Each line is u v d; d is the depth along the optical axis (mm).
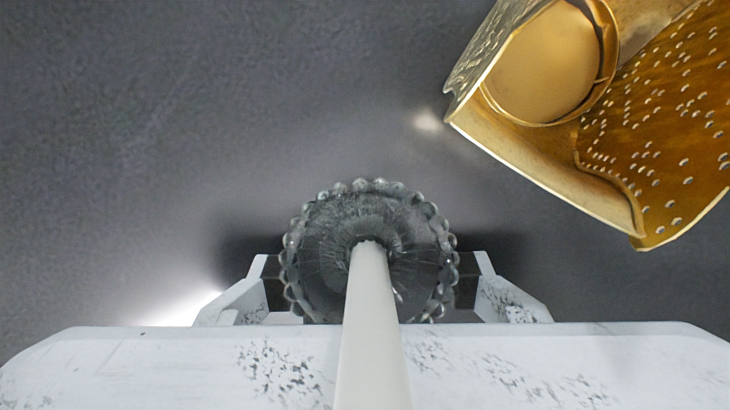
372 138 173
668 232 88
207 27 167
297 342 108
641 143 116
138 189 177
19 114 173
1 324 187
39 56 170
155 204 178
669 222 89
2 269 183
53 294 185
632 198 104
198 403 93
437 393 93
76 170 176
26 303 186
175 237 180
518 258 179
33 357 105
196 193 177
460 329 110
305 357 103
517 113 168
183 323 186
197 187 177
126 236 180
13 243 182
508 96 167
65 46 169
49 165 176
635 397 91
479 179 174
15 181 178
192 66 169
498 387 94
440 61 168
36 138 175
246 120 172
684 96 111
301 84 170
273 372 100
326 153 174
